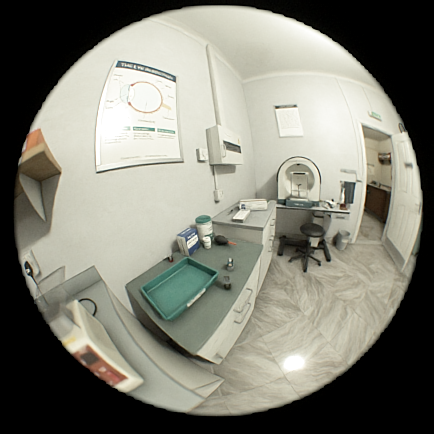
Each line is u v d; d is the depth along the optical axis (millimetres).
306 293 901
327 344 278
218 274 484
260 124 1670
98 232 343
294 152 1552
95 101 198
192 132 744
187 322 275
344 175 1183
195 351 180
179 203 723
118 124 341
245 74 1259
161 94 468
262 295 1051
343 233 1343
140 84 339
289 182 1558
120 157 394
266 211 986
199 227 716
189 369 199
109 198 383
